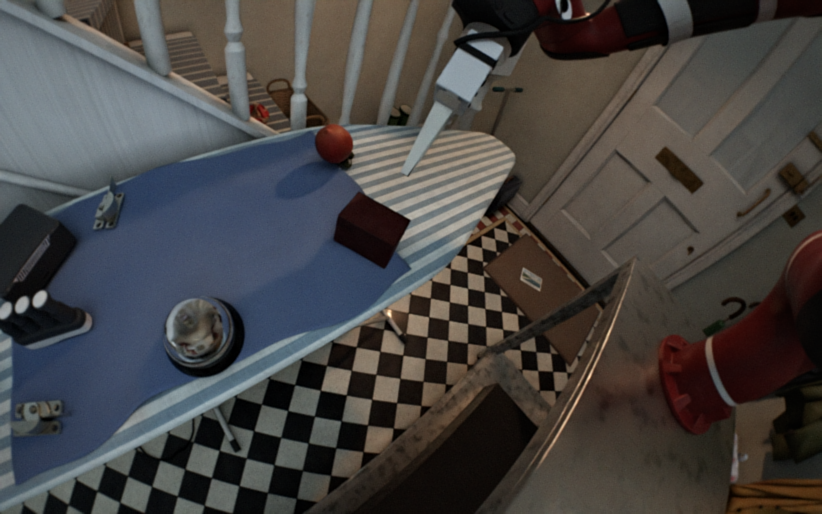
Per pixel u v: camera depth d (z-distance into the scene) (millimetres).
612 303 490
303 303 290
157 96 288
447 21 513
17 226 173
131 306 225
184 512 569
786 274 204
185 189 330
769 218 751
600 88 1212
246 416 835
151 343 212
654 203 1219
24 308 127
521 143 1732
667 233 1220
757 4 140
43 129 195
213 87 527
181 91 300
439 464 712
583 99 1309
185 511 572
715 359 305
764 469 380
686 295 1203
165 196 313
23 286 159
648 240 1321
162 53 257
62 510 379
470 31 258
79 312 179
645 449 285
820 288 119
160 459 637
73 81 193
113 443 150
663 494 243
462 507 642
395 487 649
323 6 996
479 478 706
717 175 915
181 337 191
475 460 739
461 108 306
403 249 372
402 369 1108
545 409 992
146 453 630
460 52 264
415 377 1101
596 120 1290
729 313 1012
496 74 703
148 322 223
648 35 258
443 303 1354
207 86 525
